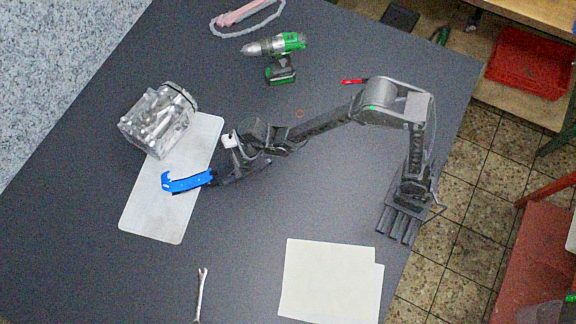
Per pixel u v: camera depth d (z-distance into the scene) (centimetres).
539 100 219.6
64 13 126.4
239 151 121.9
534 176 225.9
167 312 120.2
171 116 129.5
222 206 131.8
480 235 214.2
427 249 211.9
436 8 242.7
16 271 124.8
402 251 126.1
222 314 119.9
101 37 145.7
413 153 99.0
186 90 147.6
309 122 104.5
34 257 126.3
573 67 227.0
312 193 133.1
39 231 129.3
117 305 121.0
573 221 168.0
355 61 151.6
